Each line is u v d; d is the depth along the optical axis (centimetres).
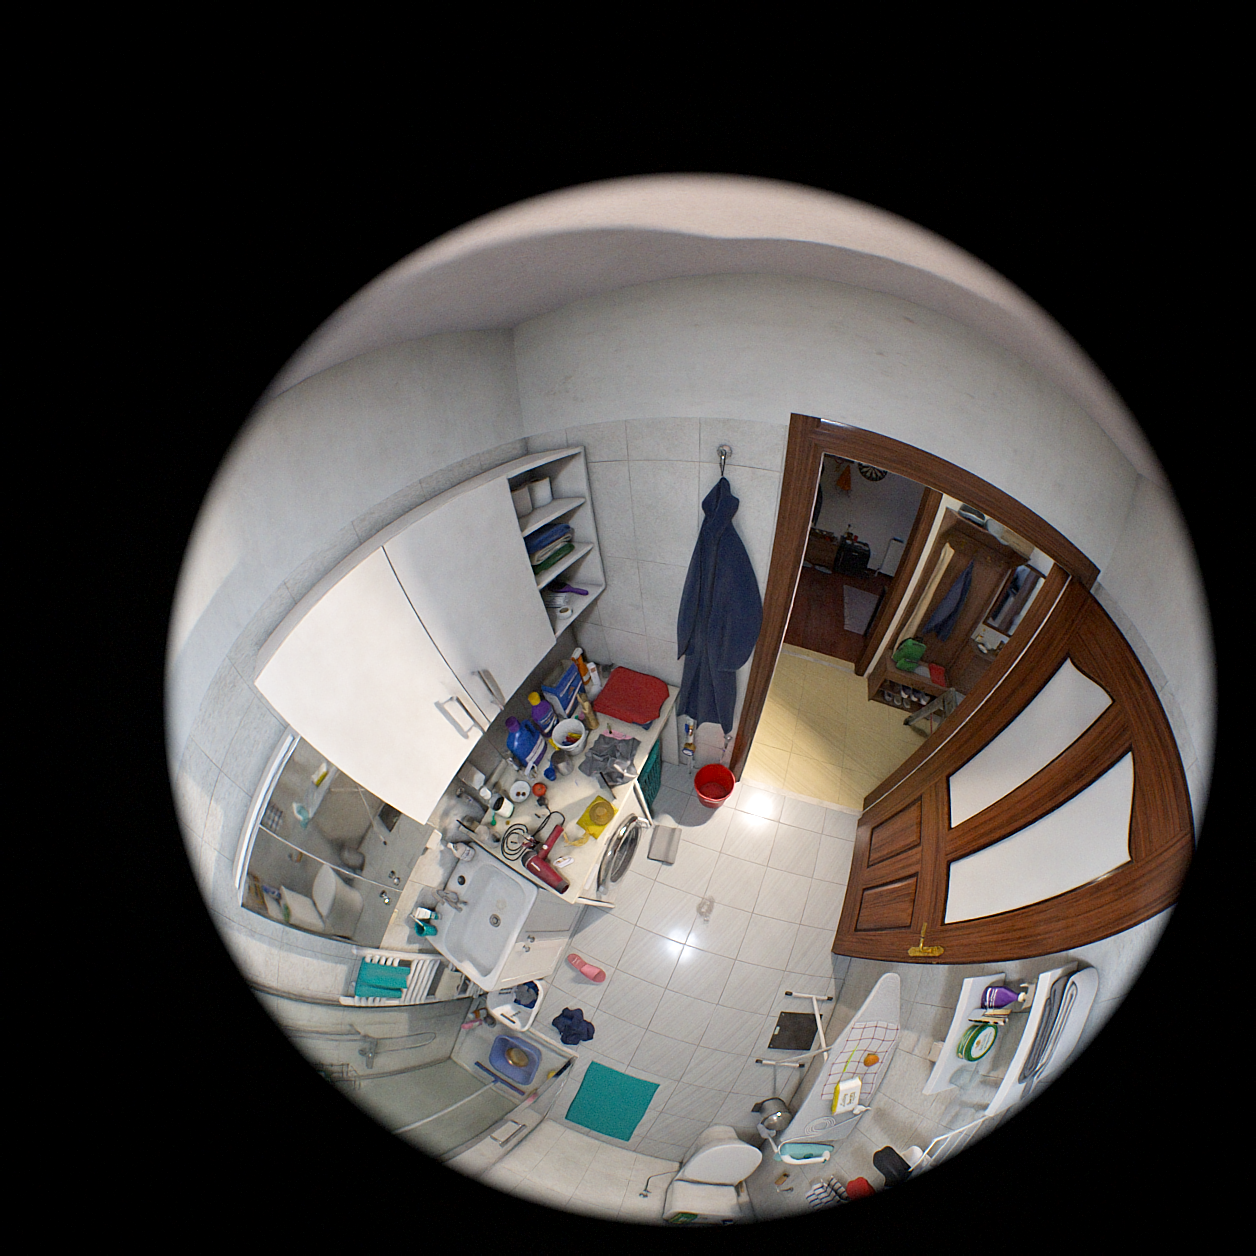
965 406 33.9
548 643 103.4
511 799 125.7
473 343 36.4
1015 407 23.4
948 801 106.5
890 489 331.6
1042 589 63.3
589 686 167.5
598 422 75.0
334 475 27.2
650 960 150.3
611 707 146.2
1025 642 75.2
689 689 152.1
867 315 26.2
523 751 124.5
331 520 33.2
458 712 72.0
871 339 32.2
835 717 264.9
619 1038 113.2
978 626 198.0
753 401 59.5
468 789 114.0
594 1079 88.2
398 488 49.1
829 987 132.3
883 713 267.3
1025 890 44.1
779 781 228.7
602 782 133.0
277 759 26.3
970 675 211.1
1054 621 55.4
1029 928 33.8
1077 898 22.3
